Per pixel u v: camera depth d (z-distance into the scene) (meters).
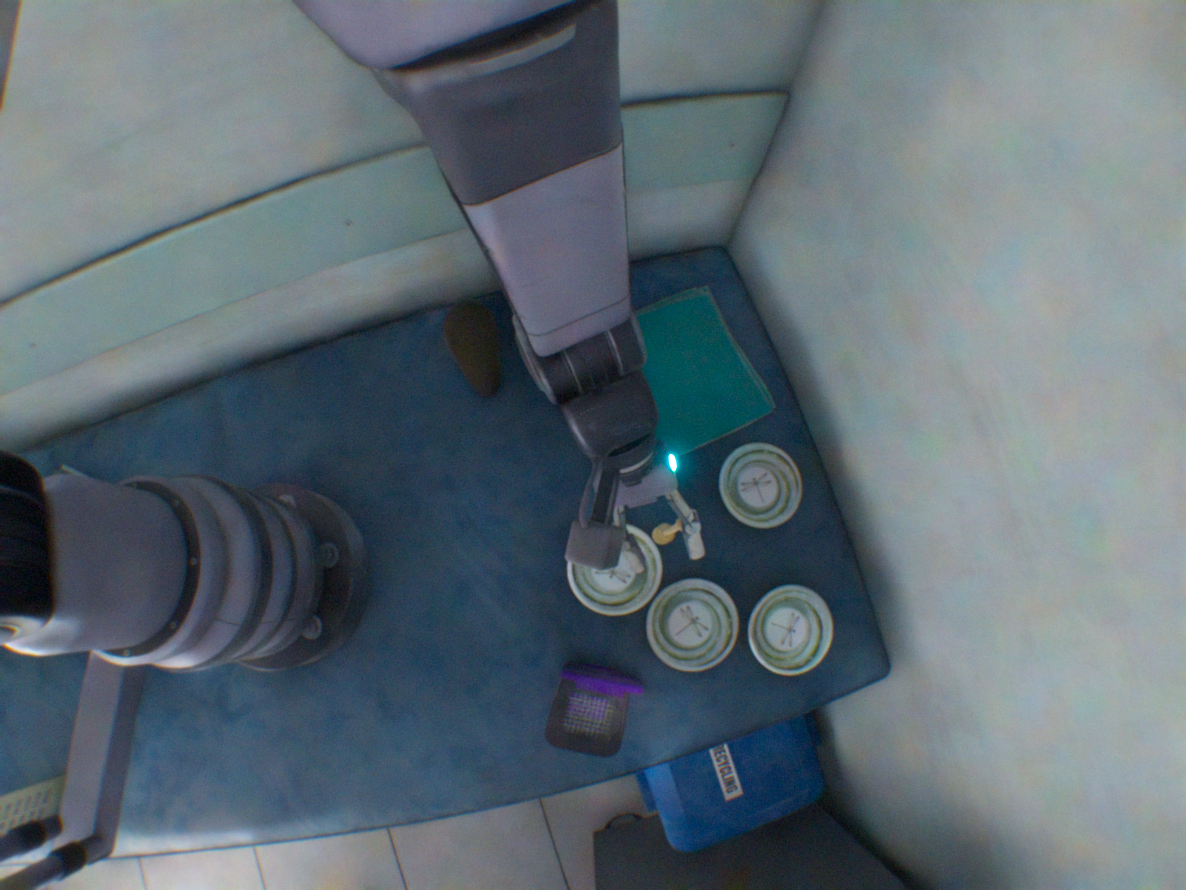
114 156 0.281
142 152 0.289
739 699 0.460
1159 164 0.159
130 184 0.307
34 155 0.251
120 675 0.279
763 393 0.542
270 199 0.368
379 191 0.404
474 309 0.501
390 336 0.569
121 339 0.447
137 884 0.911
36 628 0.184
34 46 0.194
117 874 0.914
